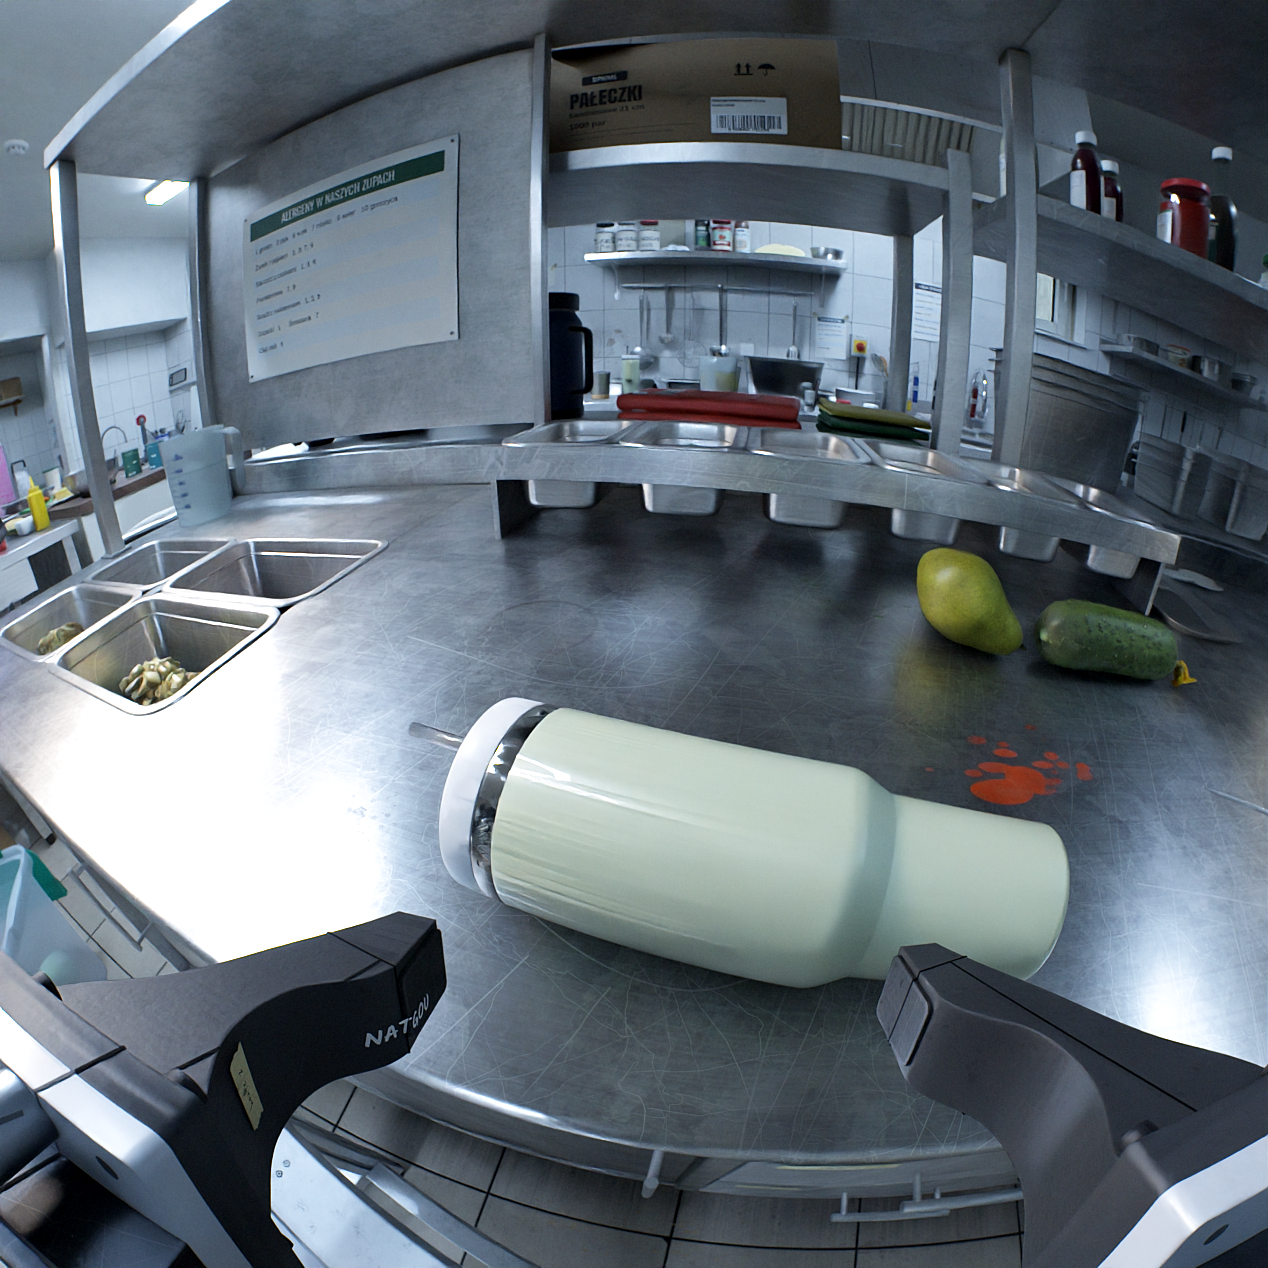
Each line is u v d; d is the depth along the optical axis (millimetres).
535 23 340
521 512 547
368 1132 615
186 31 193
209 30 204
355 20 269
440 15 297
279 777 226
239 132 413
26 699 255
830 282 2099
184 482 620
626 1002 146
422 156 477
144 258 2140
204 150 419
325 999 63
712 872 125
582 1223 518
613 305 2375
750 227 2046
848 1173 288
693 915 125
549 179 538
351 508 648
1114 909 146
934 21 262
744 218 729
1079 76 256
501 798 143
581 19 339
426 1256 240
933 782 227
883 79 969
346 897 173
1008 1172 313
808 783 137
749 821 129
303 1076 57
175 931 141
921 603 336
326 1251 221
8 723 227
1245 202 1008
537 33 362
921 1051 67
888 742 254
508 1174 589
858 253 1990
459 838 146
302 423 703
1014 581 443
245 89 322
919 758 242
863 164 436
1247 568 474
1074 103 803
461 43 360
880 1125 101
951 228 447
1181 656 317
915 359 2176
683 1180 411
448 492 686
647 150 481
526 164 475
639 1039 134
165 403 3066
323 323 615
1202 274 343
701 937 125
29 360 3100
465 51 380
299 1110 616
